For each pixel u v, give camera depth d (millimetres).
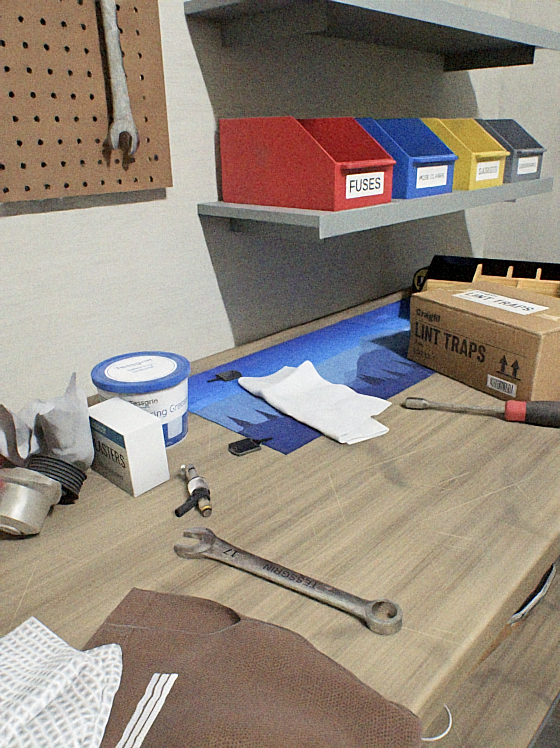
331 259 1205
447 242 1538
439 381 895
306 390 857
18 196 705
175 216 903
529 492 617
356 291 1296
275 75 979
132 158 801
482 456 687
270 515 588
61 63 704
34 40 676
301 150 809
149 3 765
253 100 958
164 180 846
